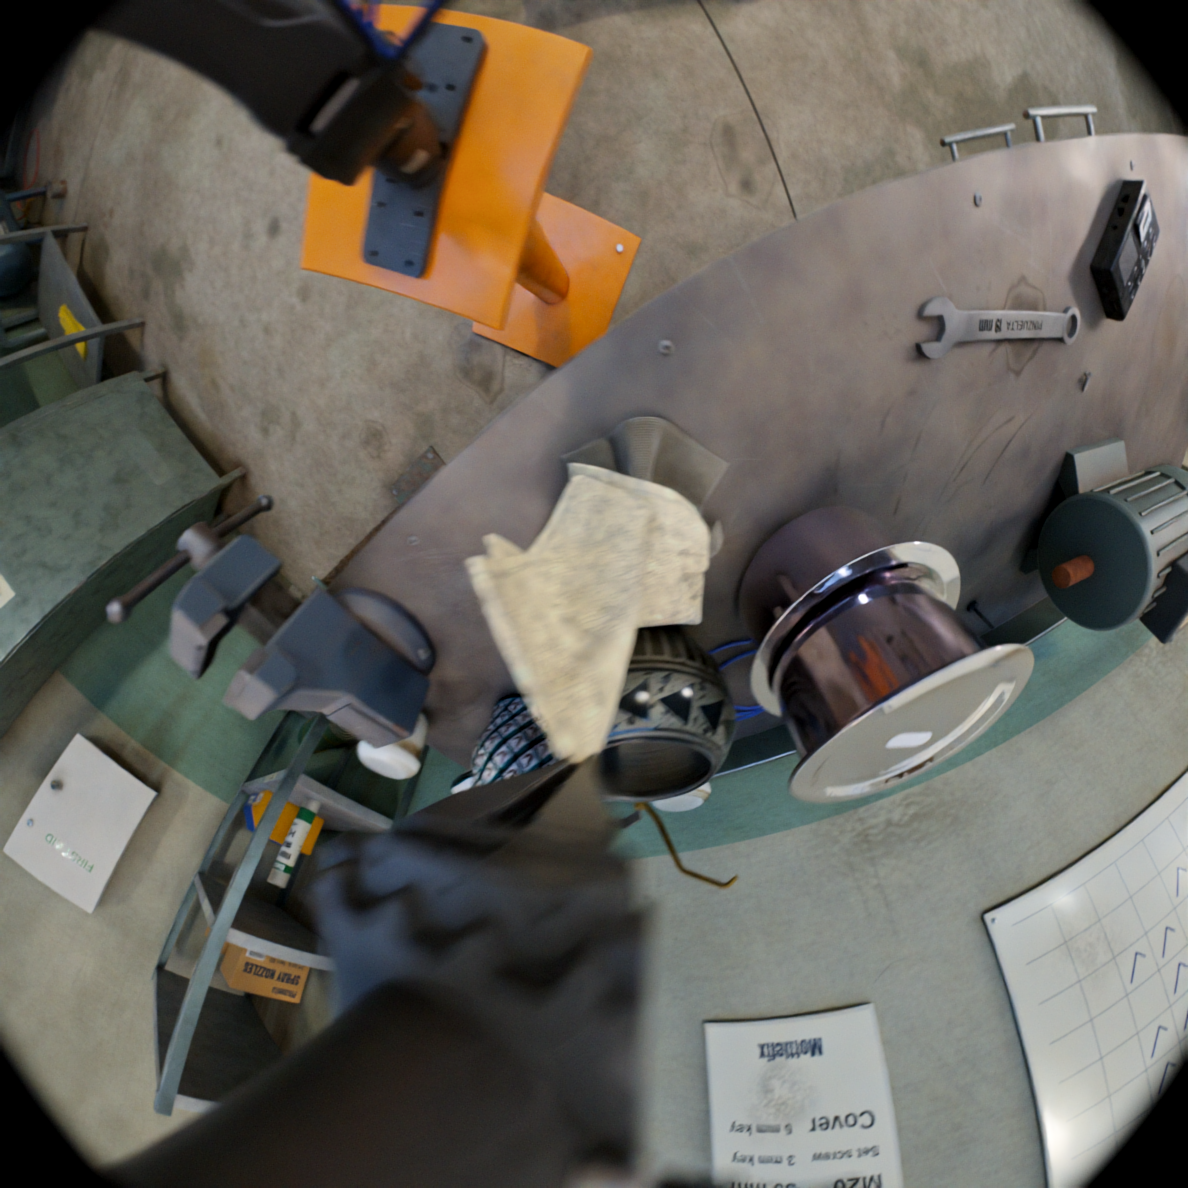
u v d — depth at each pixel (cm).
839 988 24.0
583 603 18.3
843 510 24.1
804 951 28.9
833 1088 16.5
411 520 28.6
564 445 24.4
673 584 23.4
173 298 63.3
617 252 73.8
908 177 11.0
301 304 76.7
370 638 33.5
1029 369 15.7
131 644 73.8
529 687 13.1
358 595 33.0
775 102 46.0
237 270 65.1
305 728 116.3
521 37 11.7
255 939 40.7
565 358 91.6
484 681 43.6
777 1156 13.6
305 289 74.1
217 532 23.5
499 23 10.8
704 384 21.3
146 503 69.2
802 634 21.1
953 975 17.5
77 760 40.9
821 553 22.0
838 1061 18.3
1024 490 22.3
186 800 76.6
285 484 116.6
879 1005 20.3
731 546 29.4
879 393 20.1
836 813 37.5
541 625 17.2
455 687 44.9
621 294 81.3
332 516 126.9
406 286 23.4
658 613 25.3
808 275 16.3
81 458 46.7
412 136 13.1
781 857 38.0
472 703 47.3
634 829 52.9
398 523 28.8
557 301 80.7
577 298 81.4
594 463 23.7
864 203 12.8
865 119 42.8
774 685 24.3
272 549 138.1
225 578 21.2
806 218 14.2
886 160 48.2
